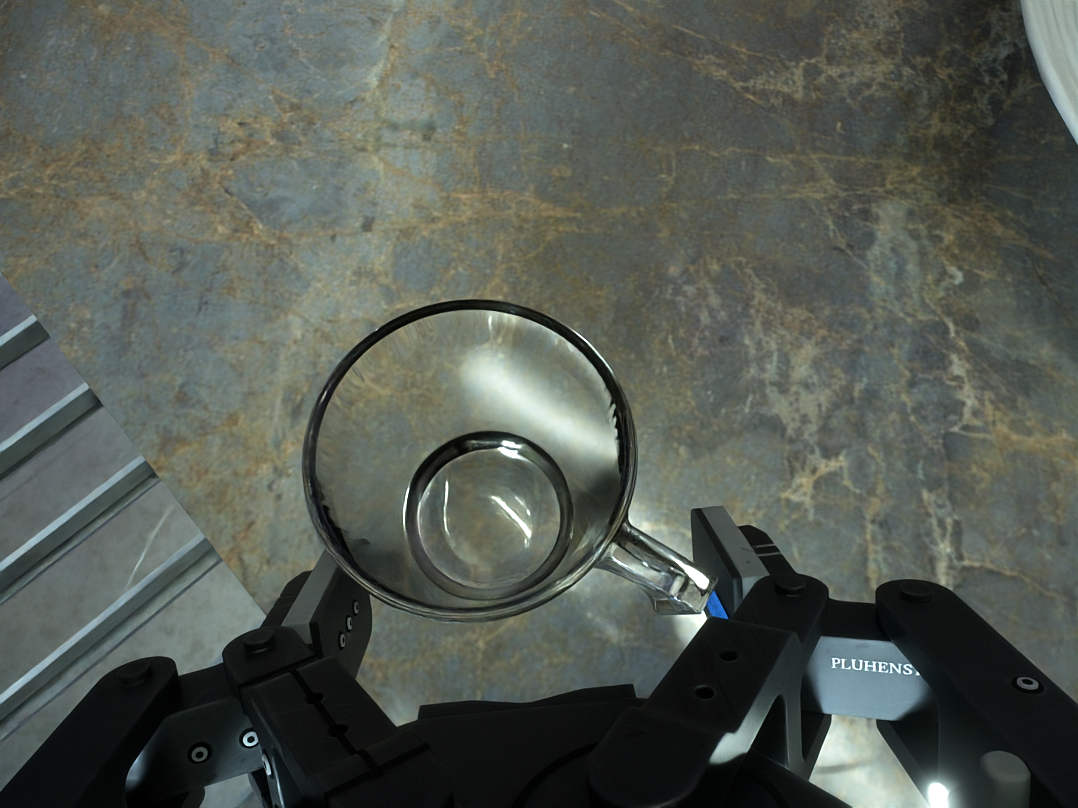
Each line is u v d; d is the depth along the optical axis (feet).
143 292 0.843
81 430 0.795
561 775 0.317
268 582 0.734
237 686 0.404
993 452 0.775
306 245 0.862
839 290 0.840
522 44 0.961
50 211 0.879
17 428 0.796
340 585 0.517
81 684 0.710
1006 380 0.802
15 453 0.809
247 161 0.902
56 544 0.785
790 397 0.797
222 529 0.752
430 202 0.881
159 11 0.982
